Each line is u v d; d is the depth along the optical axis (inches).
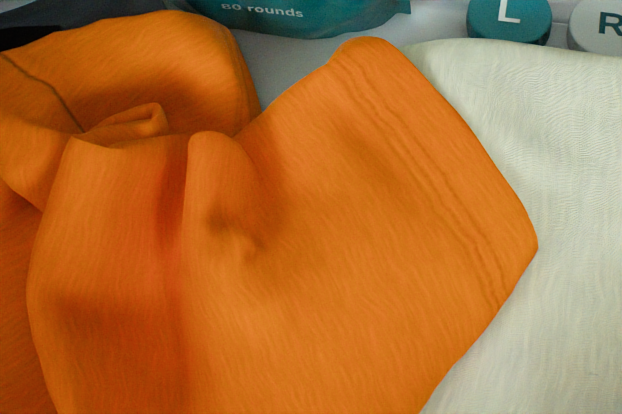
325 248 16.08
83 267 16.20
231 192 16.83
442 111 17.25
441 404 15.85
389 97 17.55
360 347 15.26
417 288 15.66
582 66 17.87
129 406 15.69
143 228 16.86
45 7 19.13
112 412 15.37
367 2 19.73
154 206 17.03
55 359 15.39
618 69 17.82
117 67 18.21
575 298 16.40
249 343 15.41
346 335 15.32
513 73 17.77
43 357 15.50
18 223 17.51
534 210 16.71
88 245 16.17
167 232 17.17
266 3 19.53
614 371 15.82
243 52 20.09
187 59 18.61
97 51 18.17
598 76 17.78
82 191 16.11
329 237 16.21
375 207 16.31
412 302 15.57
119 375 15.80
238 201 16.87
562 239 16.68
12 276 17.37
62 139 16.78
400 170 16.85
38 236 16.15
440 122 17.15
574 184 17.00
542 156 17.02
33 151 16.60
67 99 17.58
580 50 19.55
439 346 15.46
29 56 17.77
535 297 16.36
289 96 17.74
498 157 16.89
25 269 17.44
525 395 15.87
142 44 18.48
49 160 16.67
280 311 15.42
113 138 16.84
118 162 16.26
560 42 20.03
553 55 17.99
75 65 17.88
